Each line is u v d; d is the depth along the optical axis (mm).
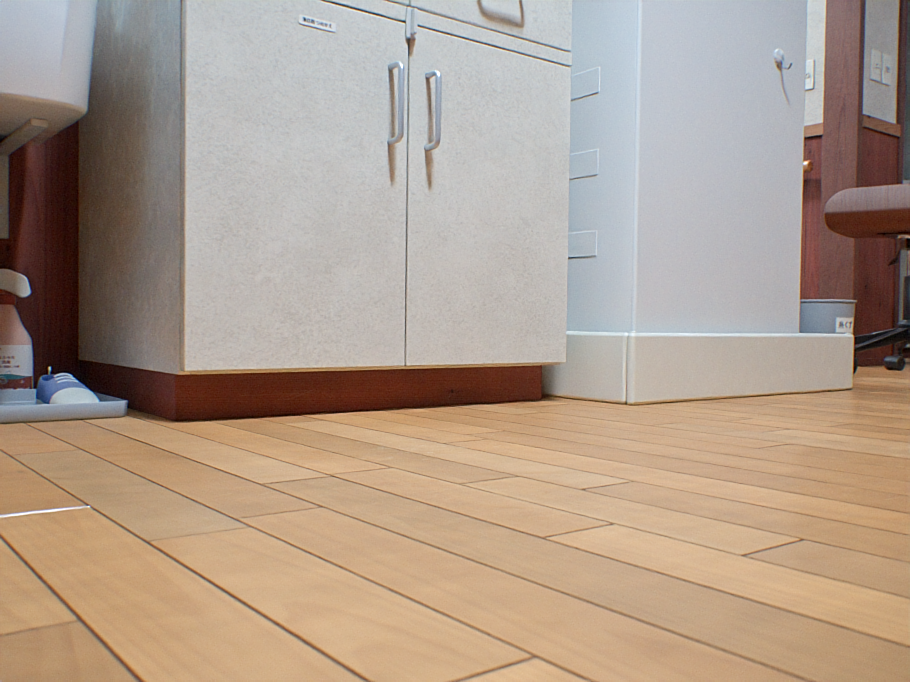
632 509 700
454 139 1486
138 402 1393
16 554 547
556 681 360
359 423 1267
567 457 969
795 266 1969
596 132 1712
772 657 390
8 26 1180
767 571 527
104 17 1492
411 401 1519
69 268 1638
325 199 1337
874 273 3503
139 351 1356
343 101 1351
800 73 1957
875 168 3482
